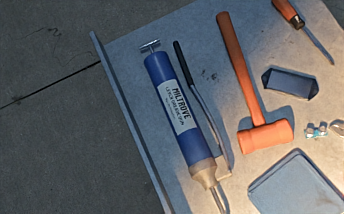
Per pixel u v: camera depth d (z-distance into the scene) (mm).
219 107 943
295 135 894
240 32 997
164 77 928
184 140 875
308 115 904
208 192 884
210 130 929
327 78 924
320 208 822
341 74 922
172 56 1006
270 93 934
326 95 912
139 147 869
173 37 1023
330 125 889
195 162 854
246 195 869
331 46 948
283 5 973
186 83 976
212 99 952
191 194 889
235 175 887
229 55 964
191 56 998
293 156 868
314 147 879
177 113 894
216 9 1029
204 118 940
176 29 1029
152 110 968
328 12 977
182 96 915
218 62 981
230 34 971
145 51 1023
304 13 986
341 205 817
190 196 887
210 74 974
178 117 891
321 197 828
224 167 857
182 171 908
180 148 888
